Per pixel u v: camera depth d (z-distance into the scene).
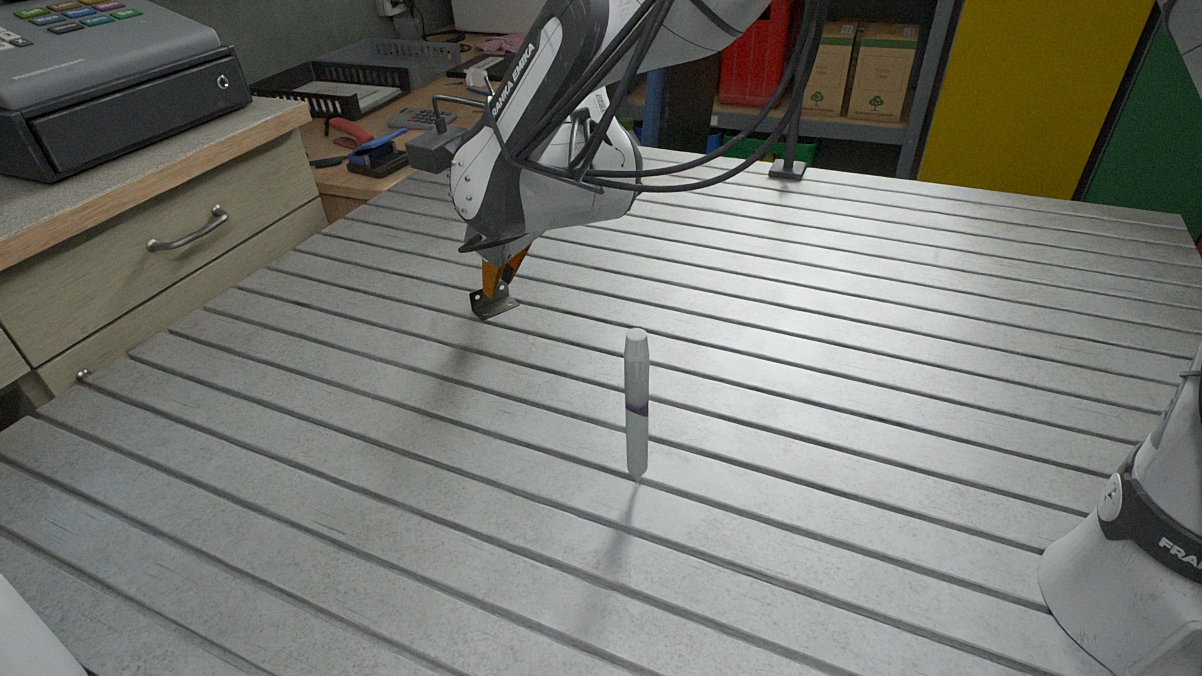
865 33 1.981
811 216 1.105
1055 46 1.702
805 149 2.160
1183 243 0.987
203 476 0.702
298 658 0.539
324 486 0.684
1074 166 1.840
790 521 0.625
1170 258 0.957
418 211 1.185
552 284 0.984
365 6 2.139
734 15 0.439
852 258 0.994
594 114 0.613
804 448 0.697
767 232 1.069
